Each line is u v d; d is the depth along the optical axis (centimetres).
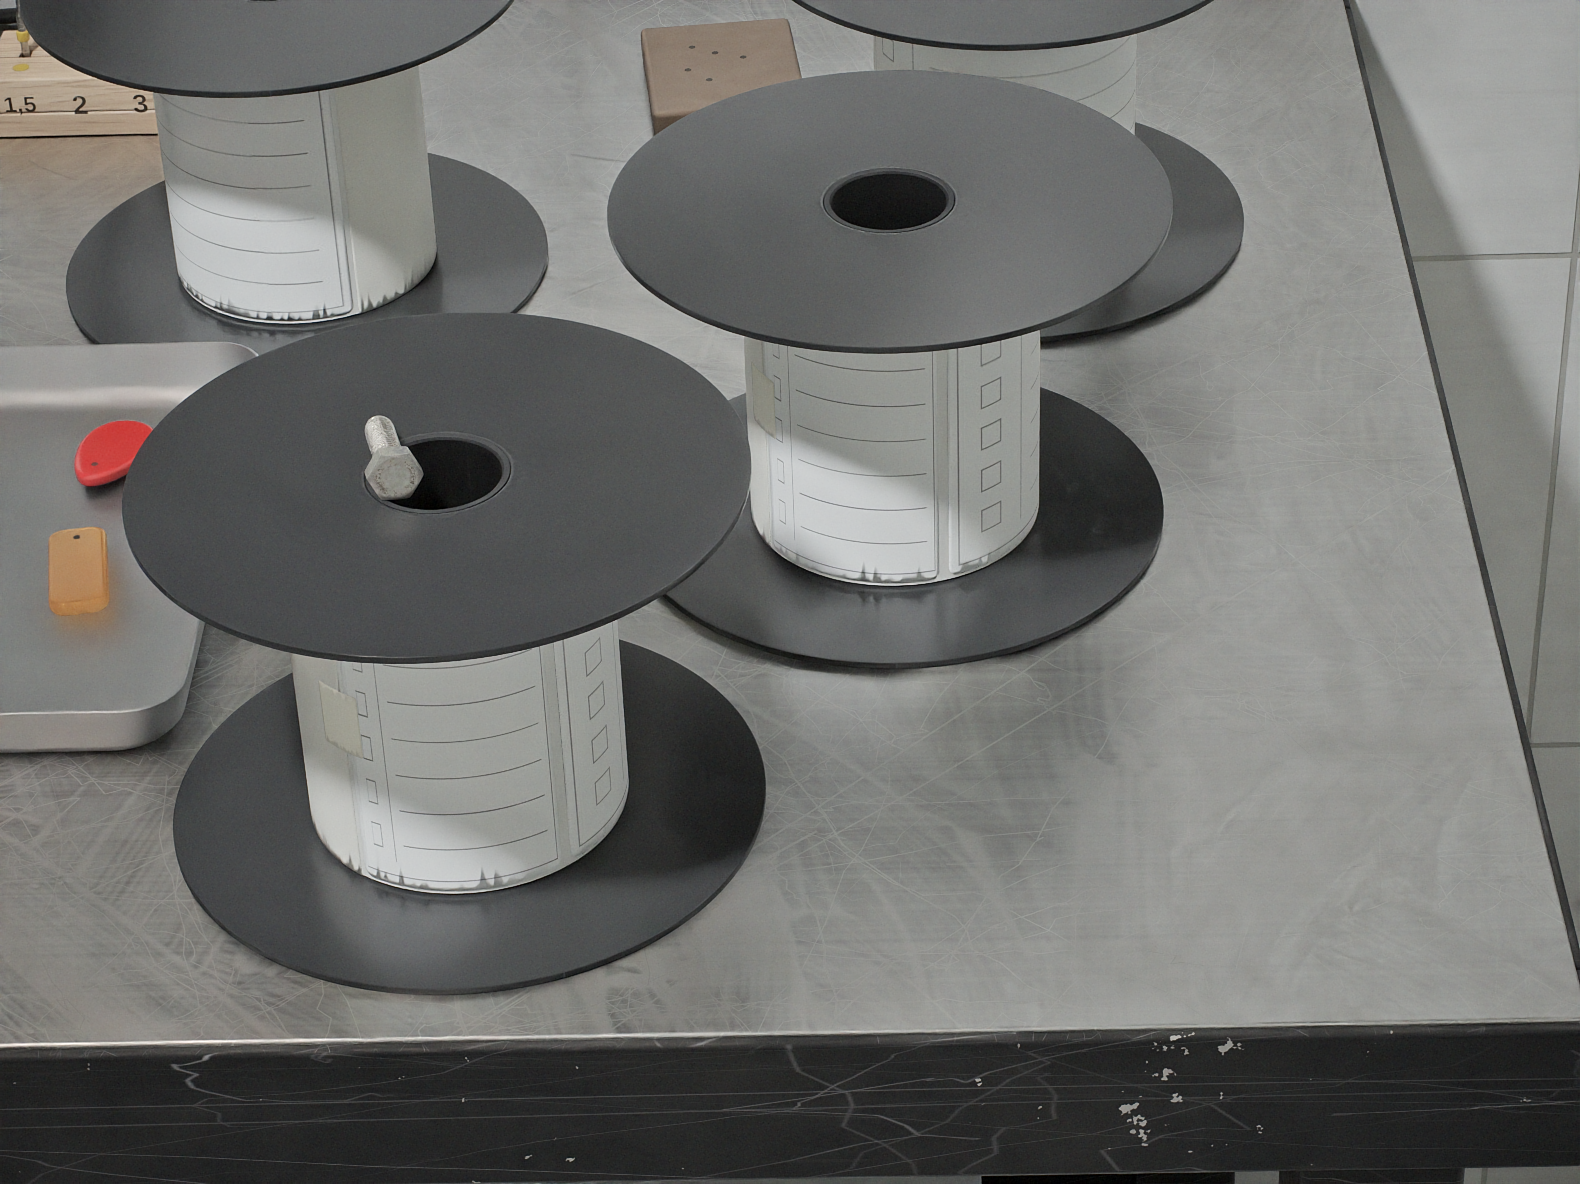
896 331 105.5
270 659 112.5
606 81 142.1
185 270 128.9
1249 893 102.4
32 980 100.9
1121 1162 100.5
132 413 123.8
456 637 94.3
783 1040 98.4
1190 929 101.2
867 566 113.8
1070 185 112.0
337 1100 99.4
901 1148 100.3
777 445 113.2
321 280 126.9
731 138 115.0
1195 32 144.0
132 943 102.1
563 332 106.1
